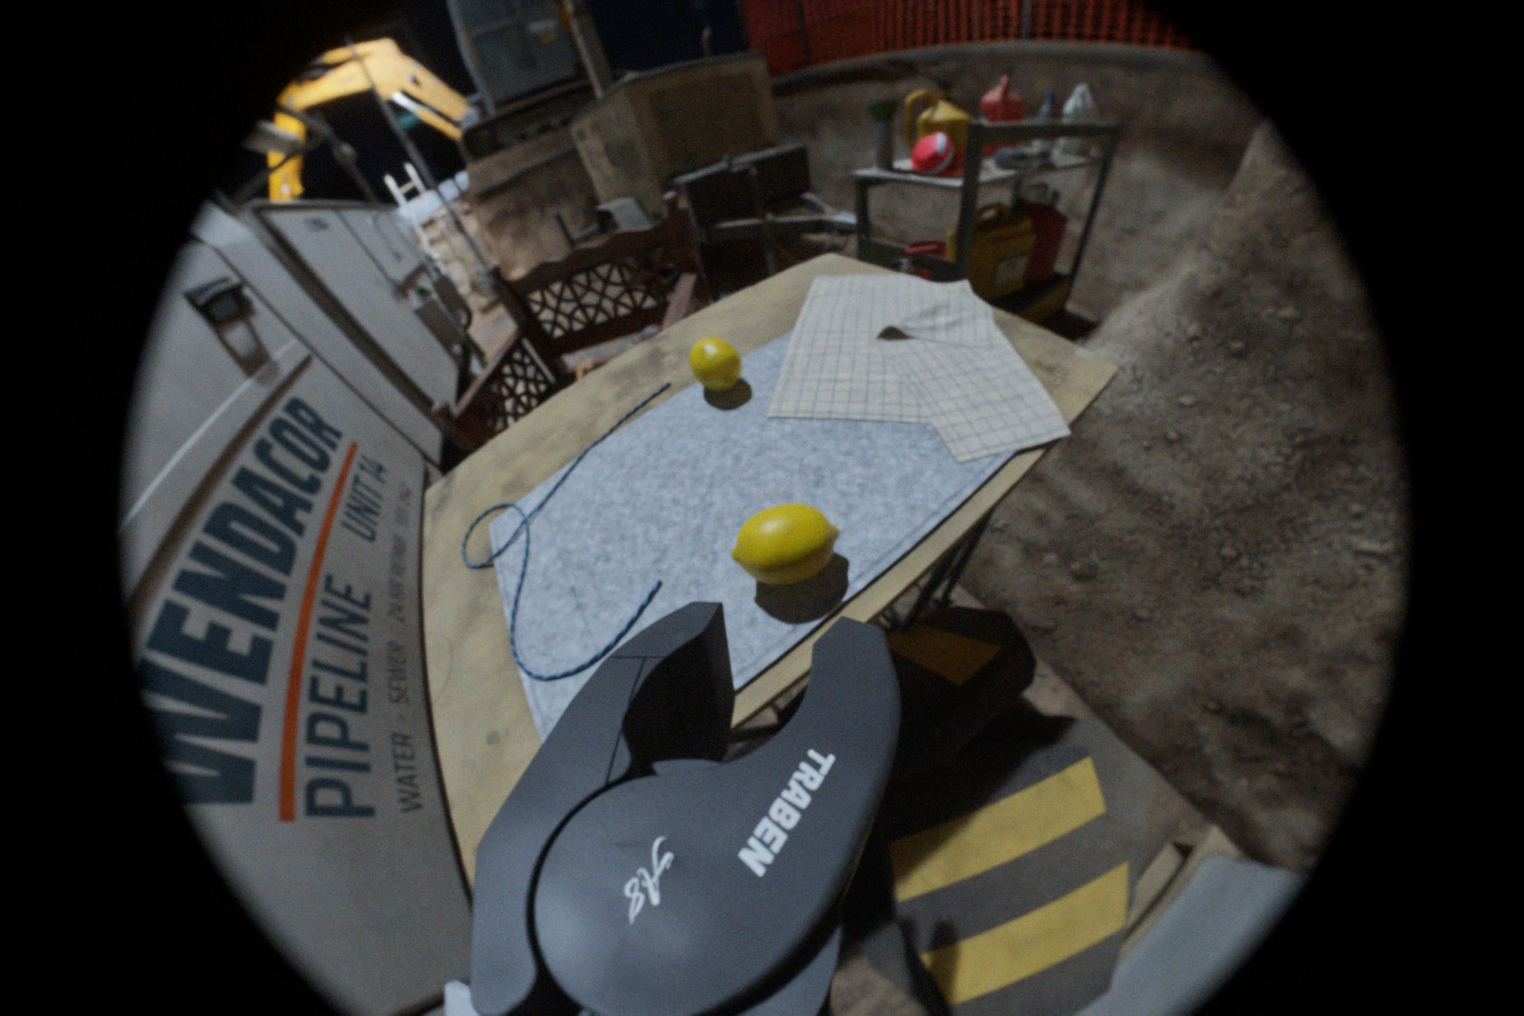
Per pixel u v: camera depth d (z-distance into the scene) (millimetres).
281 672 283
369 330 850
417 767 399
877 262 1149
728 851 53
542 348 1212
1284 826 381
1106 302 1550
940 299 423
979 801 512
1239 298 365
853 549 269
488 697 260
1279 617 424
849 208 2657
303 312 584
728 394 397
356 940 178
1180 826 530
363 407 725
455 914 290
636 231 924
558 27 2360
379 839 279
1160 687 620
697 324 518
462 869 355
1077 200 1483
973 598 993
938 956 390
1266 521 435
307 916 156
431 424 1079
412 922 240
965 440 301
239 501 312
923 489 284
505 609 300
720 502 316
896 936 535
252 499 335
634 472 359
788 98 2531
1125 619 686
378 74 2130
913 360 370
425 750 432
